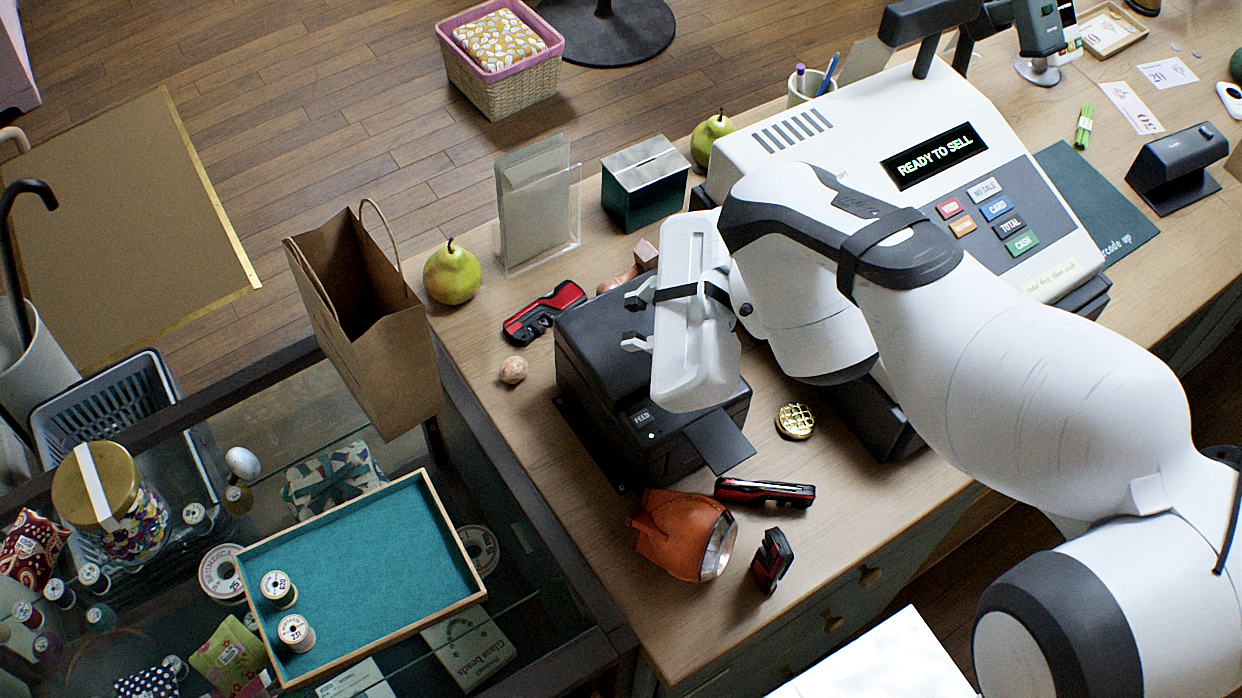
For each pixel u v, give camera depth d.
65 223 2.450
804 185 0.696
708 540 1.014
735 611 1.064
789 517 1.128
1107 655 0.384
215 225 2.463
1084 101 1.575
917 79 1.254
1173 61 1.675
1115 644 0.385
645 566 1.087
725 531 1.024
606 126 2.725
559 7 2.976
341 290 1.137
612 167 1.284
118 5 2.995
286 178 2.567
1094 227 1.406
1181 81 1.643
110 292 2.332
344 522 1.067
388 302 1.115
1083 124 1.514
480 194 2.563
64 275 2.355
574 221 1.348
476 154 2.642
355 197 2.539
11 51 2.508
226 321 2.308
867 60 1.441
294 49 2.863
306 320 2.321
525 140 2.679
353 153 2.626
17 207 2.478
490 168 2.616
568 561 1.072
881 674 1.089
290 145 2.635
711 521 1.024
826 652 1.958
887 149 1.176
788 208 0.679
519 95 2.684
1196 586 0.397
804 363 0.754
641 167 1.287
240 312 2.324
